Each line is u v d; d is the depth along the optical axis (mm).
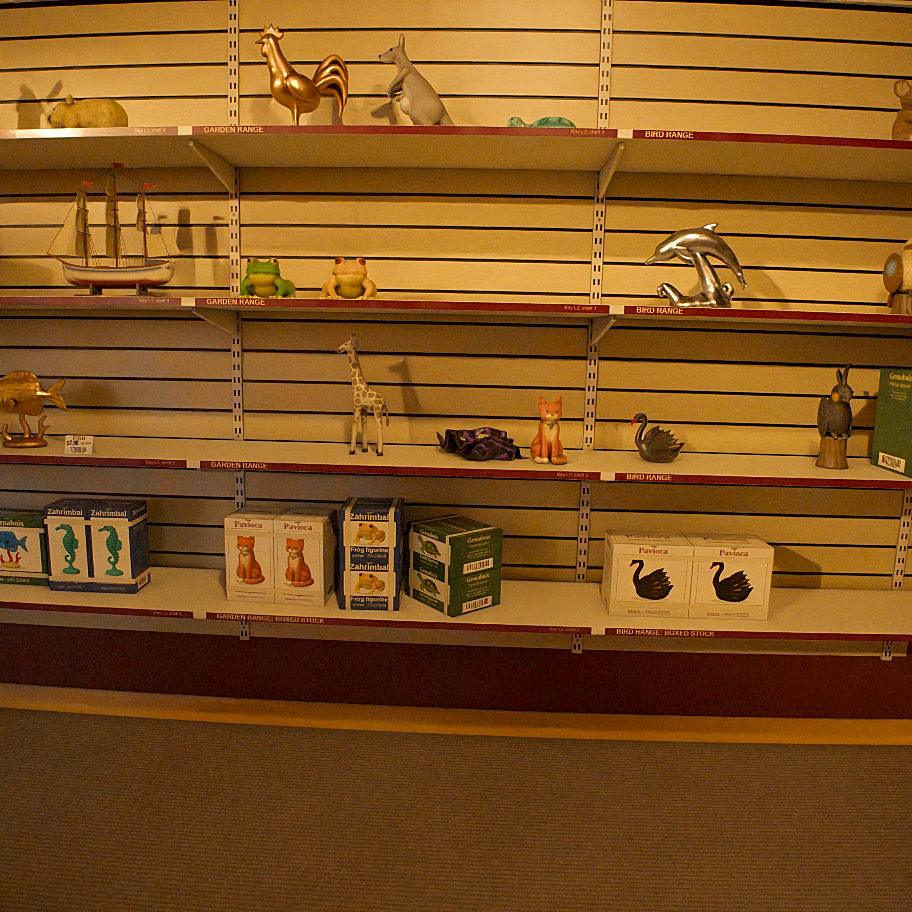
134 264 1824
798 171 1657
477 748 1923
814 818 1638
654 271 1776
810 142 1428
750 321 1709
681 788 1757
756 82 1694
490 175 1755
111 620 1985
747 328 1789
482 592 1694
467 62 1720
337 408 1863
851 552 1870
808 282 1765
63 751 1838
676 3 1673
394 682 1990
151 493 1921
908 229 1733
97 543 1717
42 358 1874
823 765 1852
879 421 1690
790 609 1732
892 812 1654
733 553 1639
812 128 1705
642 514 1876
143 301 1535
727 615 1663
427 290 1812
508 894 1404
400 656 1976
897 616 1690
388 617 1642
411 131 1457
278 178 1776
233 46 1725
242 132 1470
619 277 1782
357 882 1427
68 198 1804
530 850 1532
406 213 1778
